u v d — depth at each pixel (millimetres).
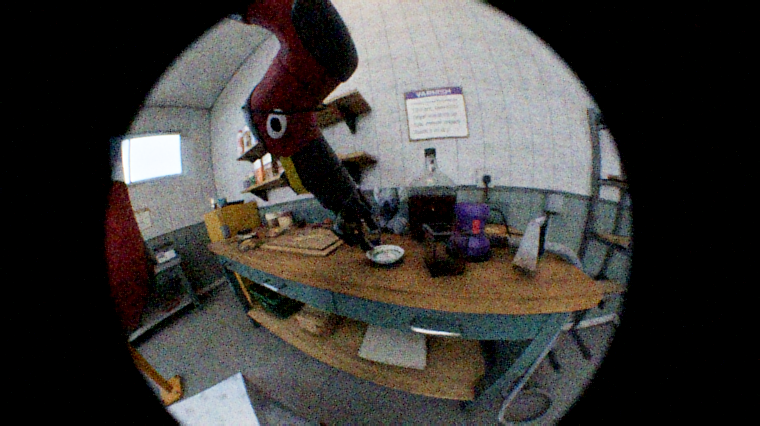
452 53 377
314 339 796
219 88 921
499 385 291
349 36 75
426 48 407
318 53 76
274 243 566
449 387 453
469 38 295
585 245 367
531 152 428
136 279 52
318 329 800
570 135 281
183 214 1218
